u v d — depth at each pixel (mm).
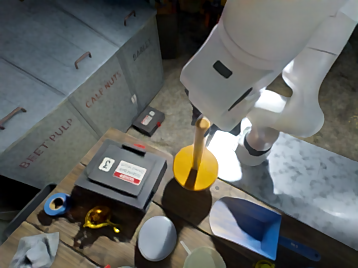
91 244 672
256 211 682
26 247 647
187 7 2703
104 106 1399
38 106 1030
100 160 711
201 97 200
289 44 177
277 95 662
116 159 713
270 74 201
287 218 719
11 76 1048
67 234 685
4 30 1120
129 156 719
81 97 1194
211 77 196
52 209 696
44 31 1178
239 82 196
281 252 671
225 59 199
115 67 1341
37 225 699
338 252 678
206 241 678
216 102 194
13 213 1244
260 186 906
